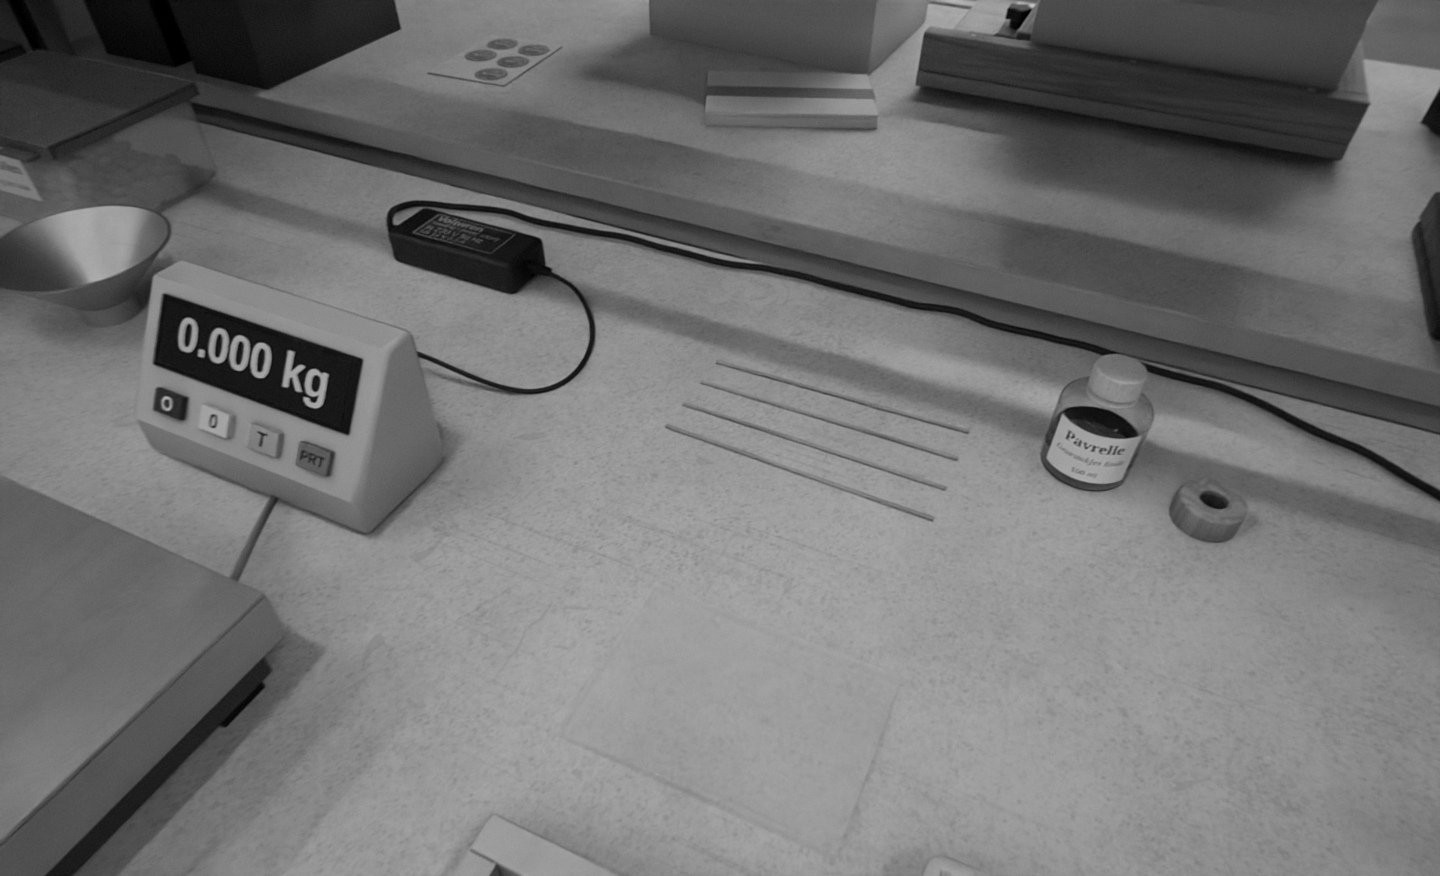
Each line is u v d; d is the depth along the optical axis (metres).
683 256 0.822
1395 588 0.551
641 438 0.641
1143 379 0.560
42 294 0.660
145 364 0.586
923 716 0.482
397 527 0.575
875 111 1.029
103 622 0.429
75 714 0.393
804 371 0.700
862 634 0.521
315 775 0.453
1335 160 0.990
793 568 0.556
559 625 0.522
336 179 0.922
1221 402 0.680
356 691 0.488
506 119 1.036
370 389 0.529
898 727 0.477
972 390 0.686
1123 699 0.492
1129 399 0.566
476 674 0.497
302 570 0.549
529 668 0.500
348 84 1.104
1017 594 0.544
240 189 0.903
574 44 1.217
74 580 0.447
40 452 0.621
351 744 0.465
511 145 0.986
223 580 0.448
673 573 0.551
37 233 0.727
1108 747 0.471
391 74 1.130
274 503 0.577
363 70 1.138
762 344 0.725
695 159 0.968
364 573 0.548
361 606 0.530
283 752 0.462
